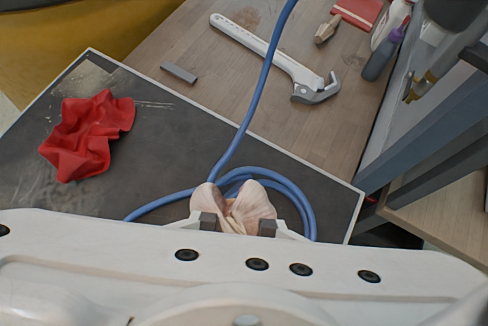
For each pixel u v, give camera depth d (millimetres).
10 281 54
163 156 522
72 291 55
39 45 736
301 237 144
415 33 800
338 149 714
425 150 453
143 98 569
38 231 96
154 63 758
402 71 746
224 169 526
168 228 116
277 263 99
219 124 564
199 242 107
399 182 696
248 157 542
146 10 826
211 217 158
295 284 88
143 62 756
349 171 692
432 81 365
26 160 486
